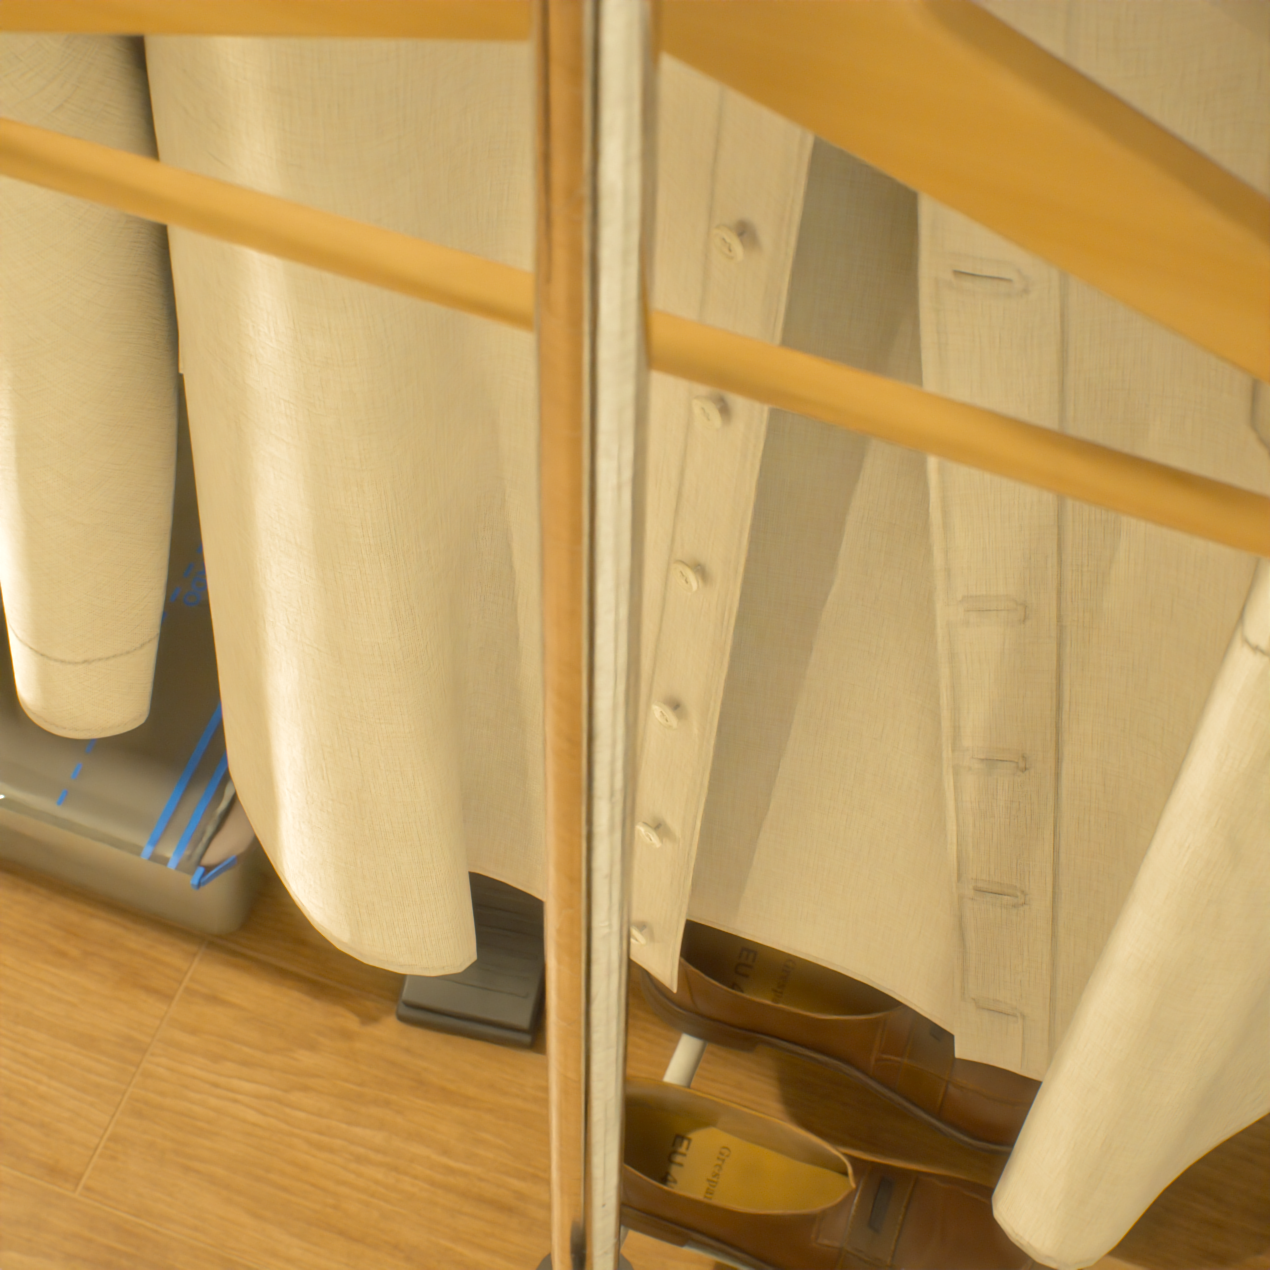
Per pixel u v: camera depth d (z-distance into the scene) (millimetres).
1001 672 951
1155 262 508
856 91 500
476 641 1067
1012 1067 1175
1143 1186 1060
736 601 918
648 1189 1771
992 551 894
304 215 592
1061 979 1108
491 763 1139
